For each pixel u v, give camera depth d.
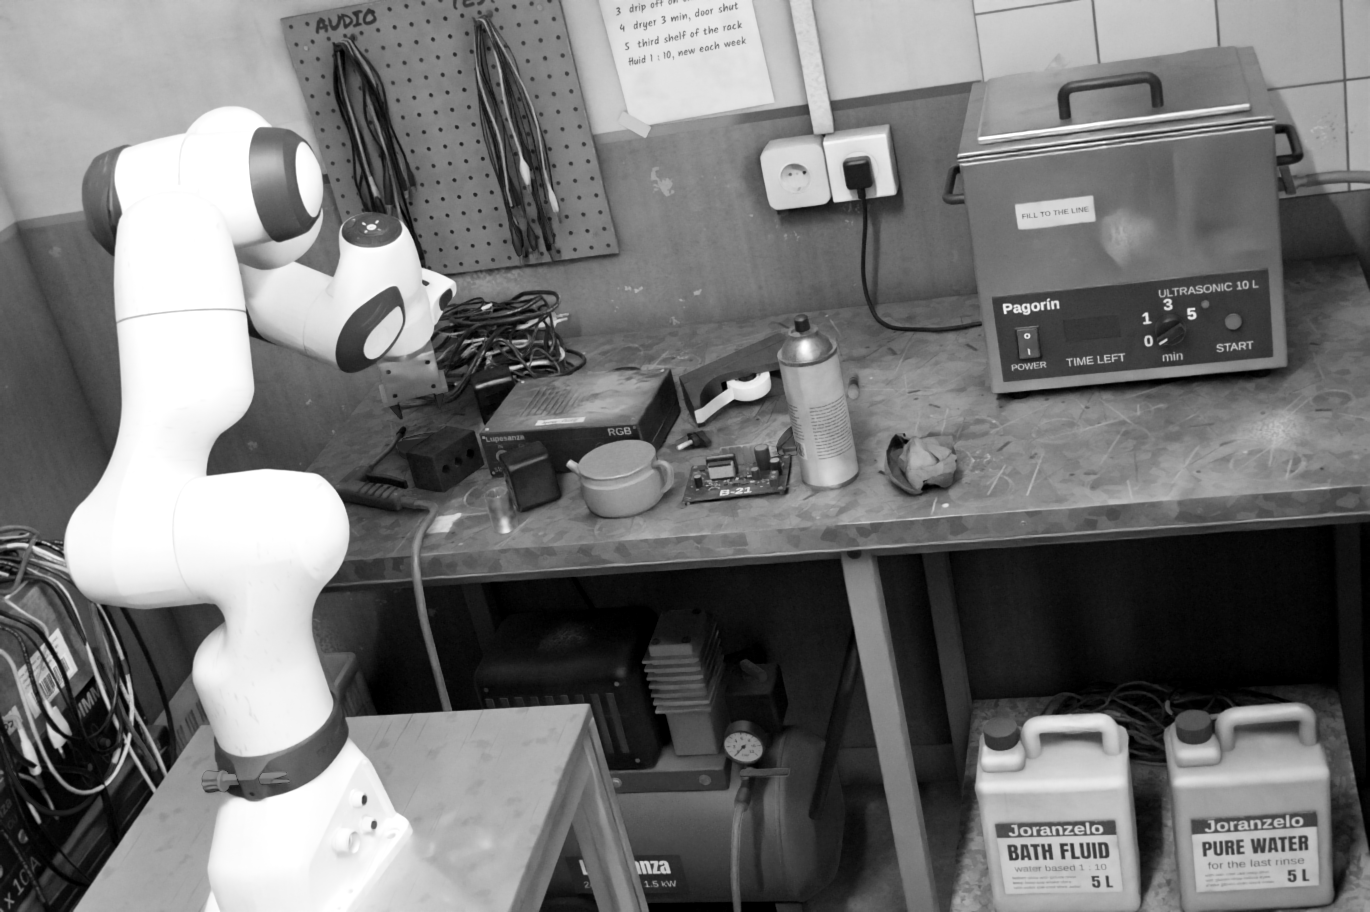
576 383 2.171
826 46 2.211
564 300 2.471
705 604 2.682
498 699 2.356
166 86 2.435
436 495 2.125
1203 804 2.058
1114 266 1.904
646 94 2.290
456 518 2.058
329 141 2.406
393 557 2.005
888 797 2.067
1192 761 2.058
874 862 2.618
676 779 2.373
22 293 2.601
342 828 1.535
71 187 2.551
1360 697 2.464
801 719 2.754
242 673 1.476
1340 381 1.904
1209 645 2.529
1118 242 1.890
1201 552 2.457
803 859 2.350
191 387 1.427
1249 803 2.046
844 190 2.256
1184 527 1.810
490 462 2.118
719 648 2.401
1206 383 1.966
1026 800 2.113
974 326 2.232
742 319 2.422
